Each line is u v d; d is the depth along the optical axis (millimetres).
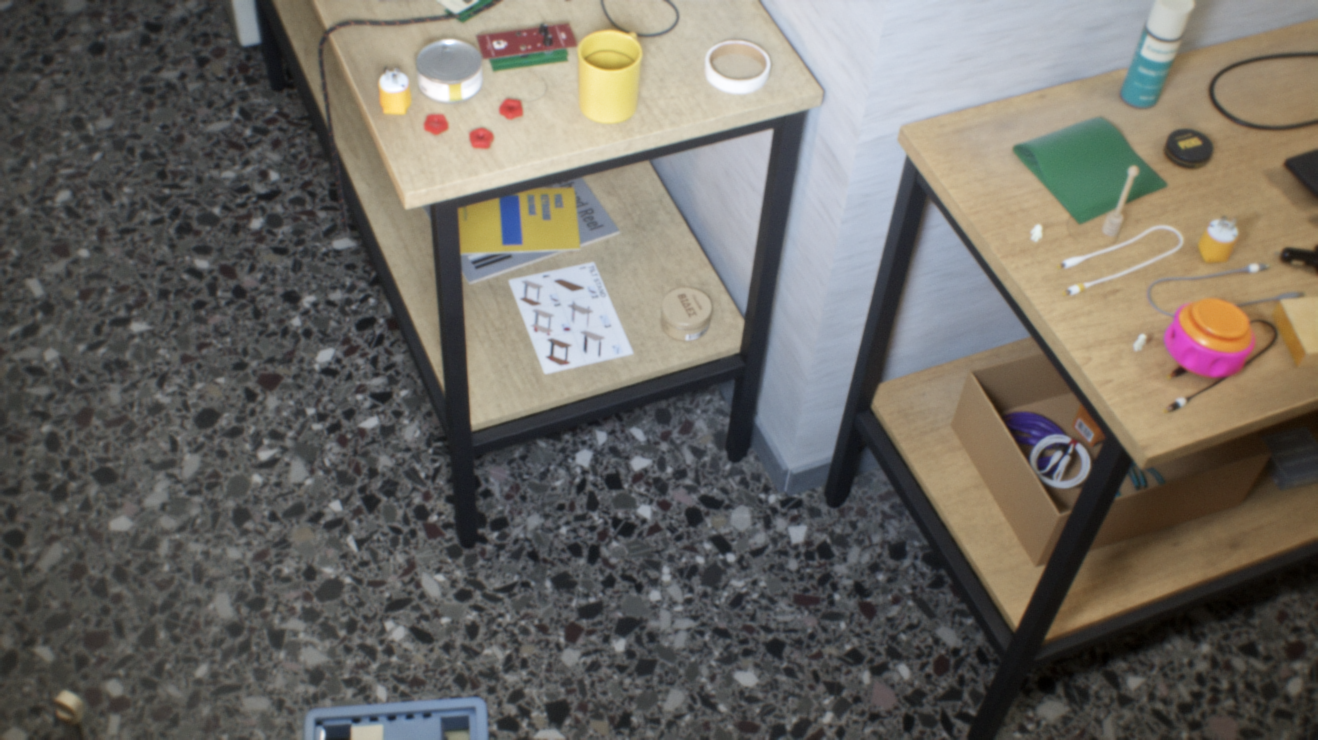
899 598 2652
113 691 2456
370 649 2530
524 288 2632
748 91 2130
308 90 2928
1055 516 2250
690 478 2779
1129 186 1945
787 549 2699
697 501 2749
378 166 2790
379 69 2113
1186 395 1847
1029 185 2053
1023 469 2308
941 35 2030
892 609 2638
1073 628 2290
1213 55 2244
